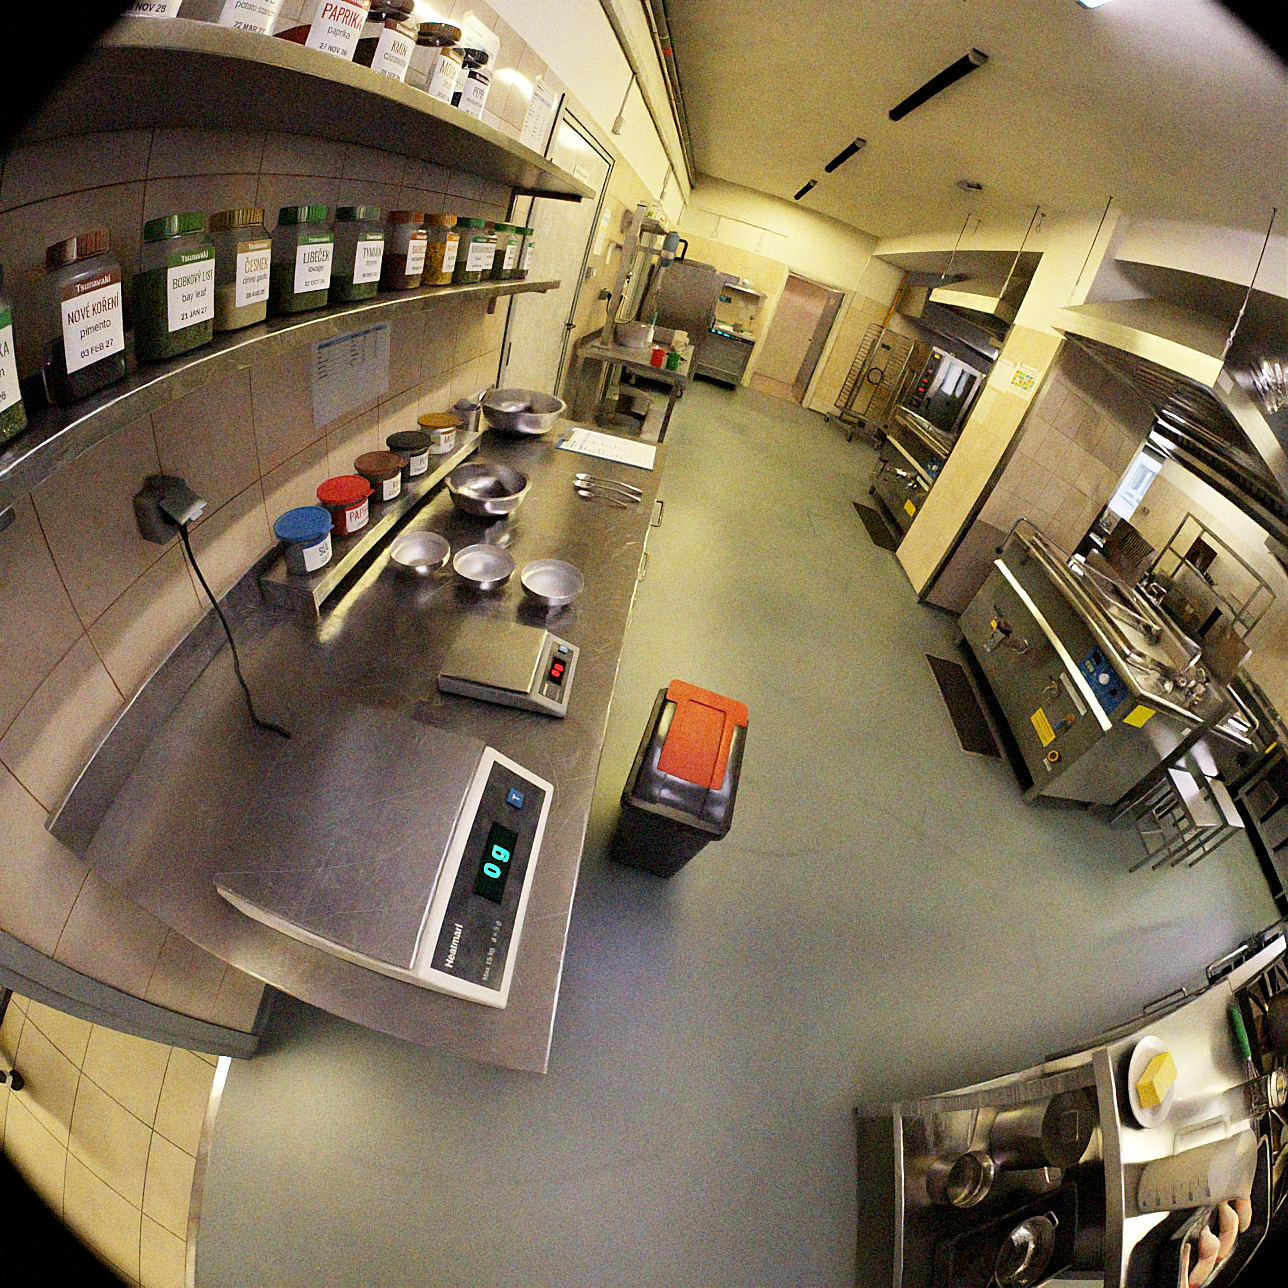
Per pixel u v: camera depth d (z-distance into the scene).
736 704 1.416
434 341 1.127
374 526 0.870
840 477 5.052
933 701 2.570
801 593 2.971
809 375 7.264
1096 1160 0.586
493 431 1.463
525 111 0.870
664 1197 0.756
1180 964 1.514
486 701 0.733
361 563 0.865
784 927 1.447
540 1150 0.792
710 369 6.519
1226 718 1.683
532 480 1.278
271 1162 0.491
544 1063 0.402
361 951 0.354
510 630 0.797
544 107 0.941
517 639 0.788
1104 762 1.871
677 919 1.389
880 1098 1.044
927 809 1.978
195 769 0.474
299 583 0.706
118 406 0.207
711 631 2.453
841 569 3.382
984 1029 1.248
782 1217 0.736
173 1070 0.519
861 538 3.932
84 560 0.324
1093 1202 0.479
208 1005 0.569
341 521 0.829
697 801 1.186
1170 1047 0.443
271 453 0.674
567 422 1.670
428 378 1.185
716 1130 0.927
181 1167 0.324
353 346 0.790
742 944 1.374
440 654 0.770
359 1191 0.543
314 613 0.732
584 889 1.382
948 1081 1.094
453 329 1.203
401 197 0.671
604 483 1.371
